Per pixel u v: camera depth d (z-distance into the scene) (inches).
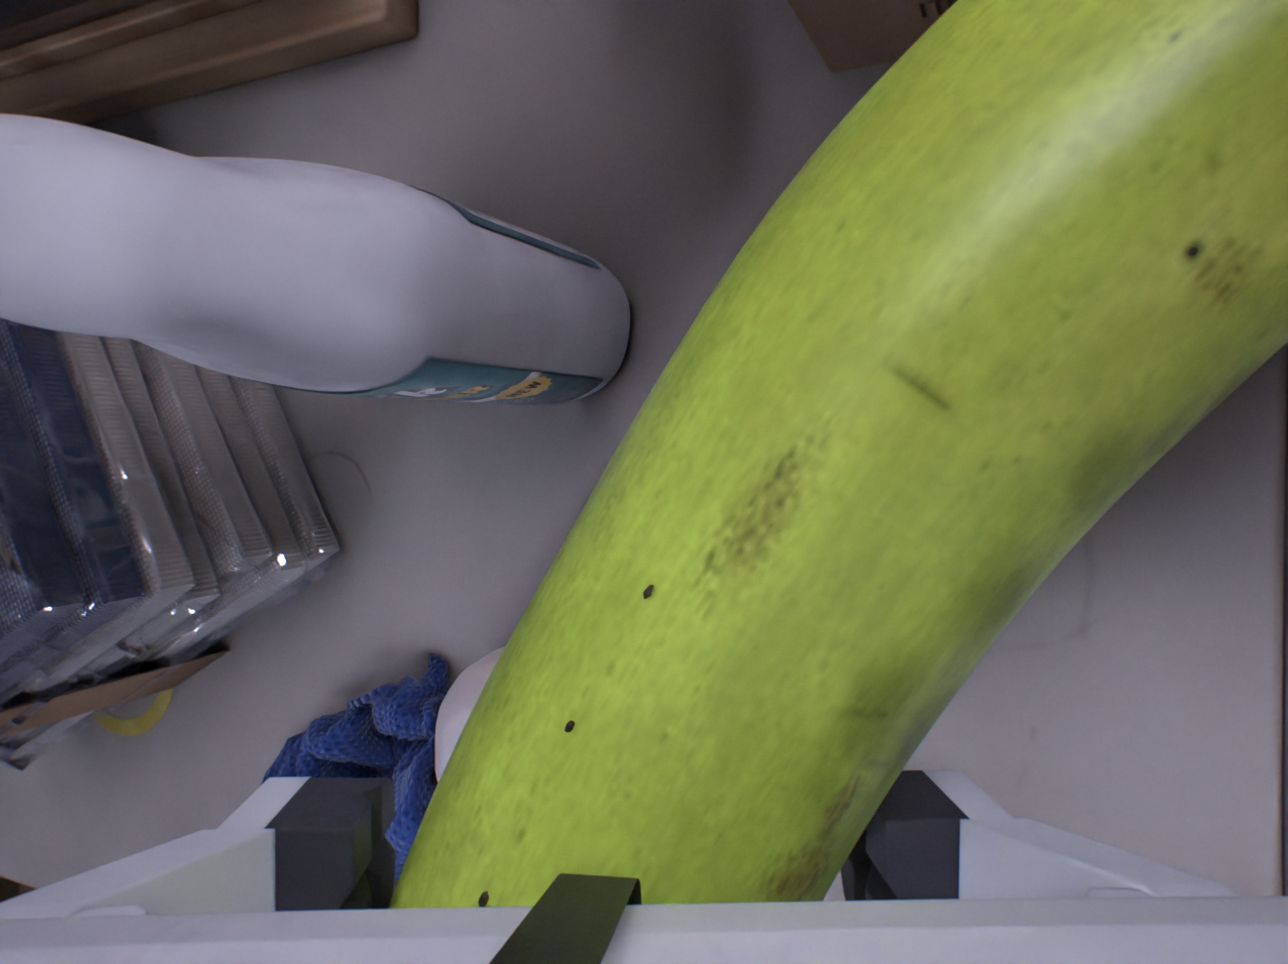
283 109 13.95
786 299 3.06
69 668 11.91
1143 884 3.02
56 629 10.50
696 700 2.97
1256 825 8.67
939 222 2.78
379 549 13.41
